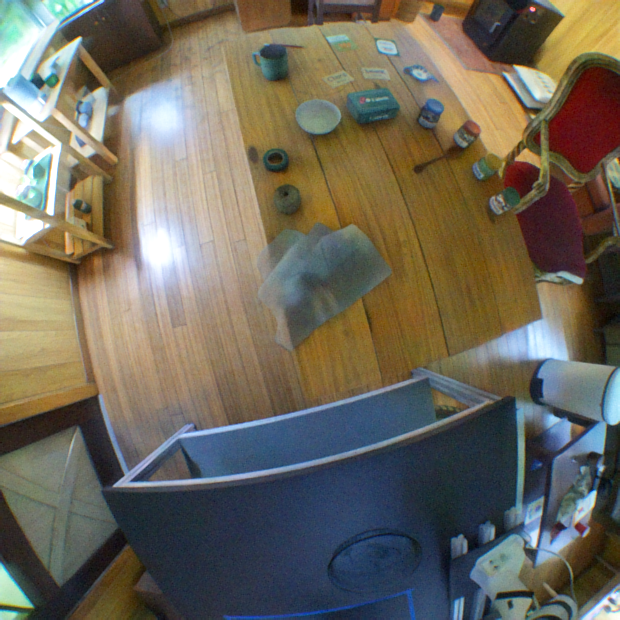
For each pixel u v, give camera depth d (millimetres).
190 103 1444
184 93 1450
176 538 598
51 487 766
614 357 1138
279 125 661
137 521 599
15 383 775
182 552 595
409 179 653
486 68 1468
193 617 574
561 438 1196
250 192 1408
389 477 611
